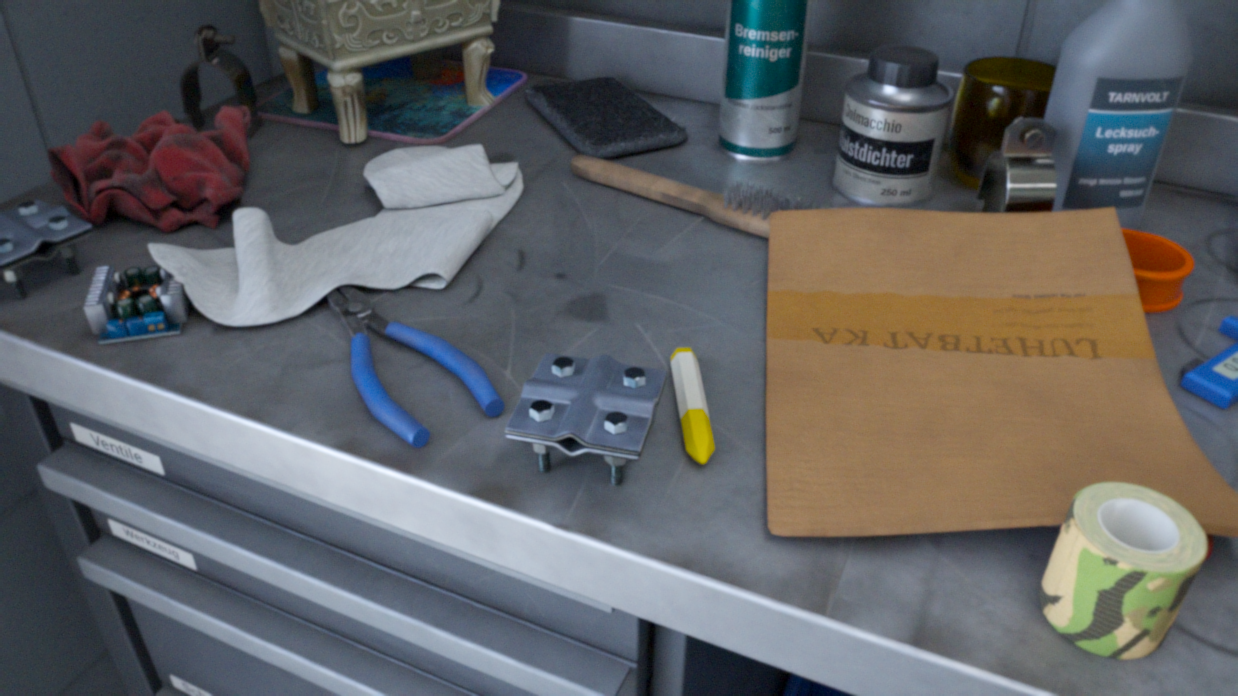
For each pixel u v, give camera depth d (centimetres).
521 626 58.0
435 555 58.3
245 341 57.5
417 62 91.5
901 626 40.7
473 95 86.4
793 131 78.4
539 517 45.9
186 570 73.5
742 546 44.4
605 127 80.6
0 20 83.6
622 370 49.6
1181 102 74.2
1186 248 67.7
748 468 48.7
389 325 57.1
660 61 89.0
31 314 59.7
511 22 93.4
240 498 64.5
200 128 83.9
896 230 62.7
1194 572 37.1
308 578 61.1
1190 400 53.5
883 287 60.2
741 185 75.2
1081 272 59.2
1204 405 53.1
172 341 57.5
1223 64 73.7
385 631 60.3
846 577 42.9
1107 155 65.2
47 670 105.6
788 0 71.5
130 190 66.8
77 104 92.5
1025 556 44.0
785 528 43.9
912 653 39.8
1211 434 51.1
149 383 54.1
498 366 55.7
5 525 96.5
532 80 93.8
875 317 58.6
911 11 81.5
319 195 73.3
